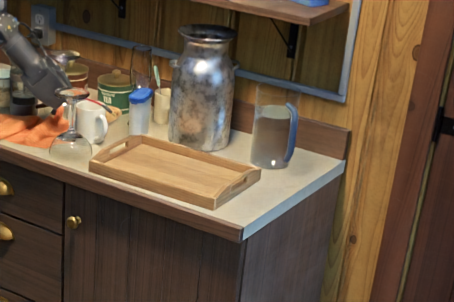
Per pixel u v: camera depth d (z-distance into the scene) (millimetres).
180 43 2795
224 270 2336
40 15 3002
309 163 2590
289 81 2632
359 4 2432
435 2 2317
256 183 2461
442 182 2501
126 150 2574
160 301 2498
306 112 2646
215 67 2513
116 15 2889
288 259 2531
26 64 2533
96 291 2617
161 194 2372
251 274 2369
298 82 2627
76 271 2632
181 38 2787
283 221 2420
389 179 2579
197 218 2295
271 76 2662
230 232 2255
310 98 2623
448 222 2533
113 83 2793
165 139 2690
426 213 2559
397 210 2582
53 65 2560
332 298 2828
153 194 2374
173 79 2573
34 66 2535
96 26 2945
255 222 2287
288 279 2578
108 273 2565
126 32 2890
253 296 2424
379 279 2694
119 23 2897
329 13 2378
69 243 2607
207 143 2600
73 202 2540
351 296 2787
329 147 2622
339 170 2615
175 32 2790
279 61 2634
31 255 2712
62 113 2763
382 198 2612
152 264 2463
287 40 2597
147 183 2382
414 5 2365
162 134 2721
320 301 2856
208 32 2589
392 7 2400
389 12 2408
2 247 2769
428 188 2529
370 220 2659
